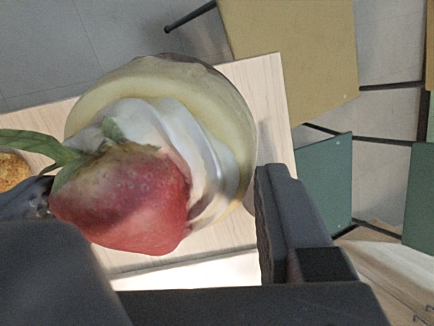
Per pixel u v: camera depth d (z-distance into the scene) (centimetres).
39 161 27.1
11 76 79.1
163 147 8.0
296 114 73.8
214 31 100.6
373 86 77.5
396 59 148.0
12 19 75.4
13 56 77.9
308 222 5.8
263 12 60.8
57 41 81.2
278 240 5.5
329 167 86.1
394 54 146.1
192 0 94.1
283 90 37.2
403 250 140.7
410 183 75.5
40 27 78.5
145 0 87.9
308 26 67.0
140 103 7.5
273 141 39.1
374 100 150.3
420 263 130.9
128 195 7.2
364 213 179.6
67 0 79.3
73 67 85.0
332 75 75.1
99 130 7.6
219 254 41.2
